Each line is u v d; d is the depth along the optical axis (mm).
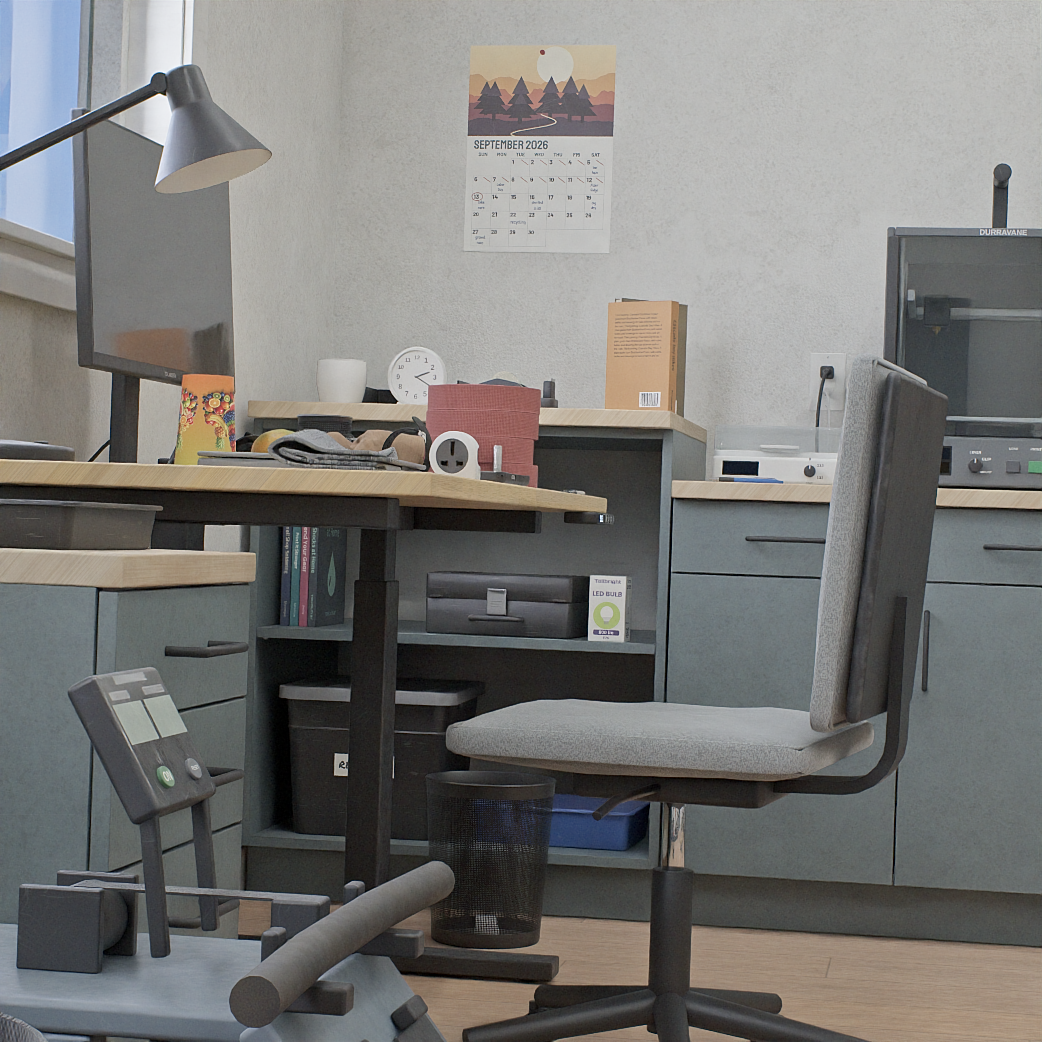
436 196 4724
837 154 4582
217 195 3363
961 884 3918
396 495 2423
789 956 3795
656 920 2844
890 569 2673
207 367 3294
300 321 4520
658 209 4644
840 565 2585
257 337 4240
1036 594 3900
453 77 4720
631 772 2678
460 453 2797
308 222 4553
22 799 2025
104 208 2940
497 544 4687
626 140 4656
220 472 2438
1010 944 3972
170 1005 1495
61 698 2020
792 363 4594
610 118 4660
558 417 4024
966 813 3918
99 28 3761
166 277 3147
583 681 4654
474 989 3431
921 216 4552
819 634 2595
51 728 2021
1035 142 4514
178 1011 1485
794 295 4594
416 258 4731
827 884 4027
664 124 4643
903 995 3499
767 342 4603
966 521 3922
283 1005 1360
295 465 2469
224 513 2583
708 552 3999
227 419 2923
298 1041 1475
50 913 1593
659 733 2647
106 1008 1492
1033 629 3901
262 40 4208
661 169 4643
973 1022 3318
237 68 4067
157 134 3771
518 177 4692
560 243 4676
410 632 4159
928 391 2787
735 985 3532
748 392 4608
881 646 2678
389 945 1687
